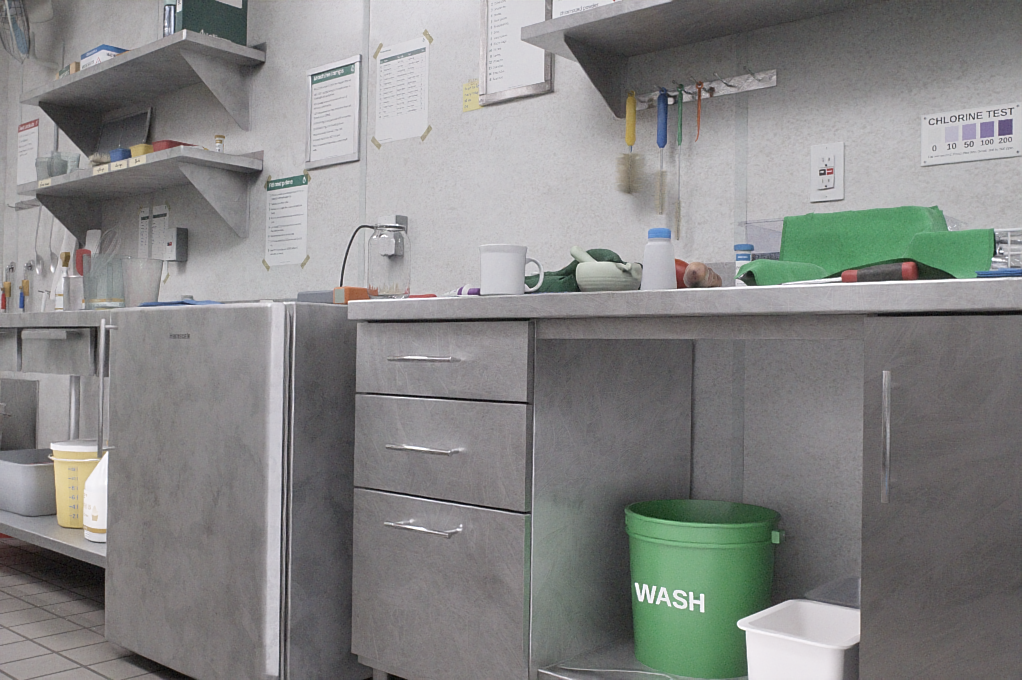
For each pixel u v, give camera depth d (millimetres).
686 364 2073
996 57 1721
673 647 1670
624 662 1735
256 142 3205
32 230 4332
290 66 3093
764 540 1671
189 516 2158
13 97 4508
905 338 1252
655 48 2169
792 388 1962
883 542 1265
